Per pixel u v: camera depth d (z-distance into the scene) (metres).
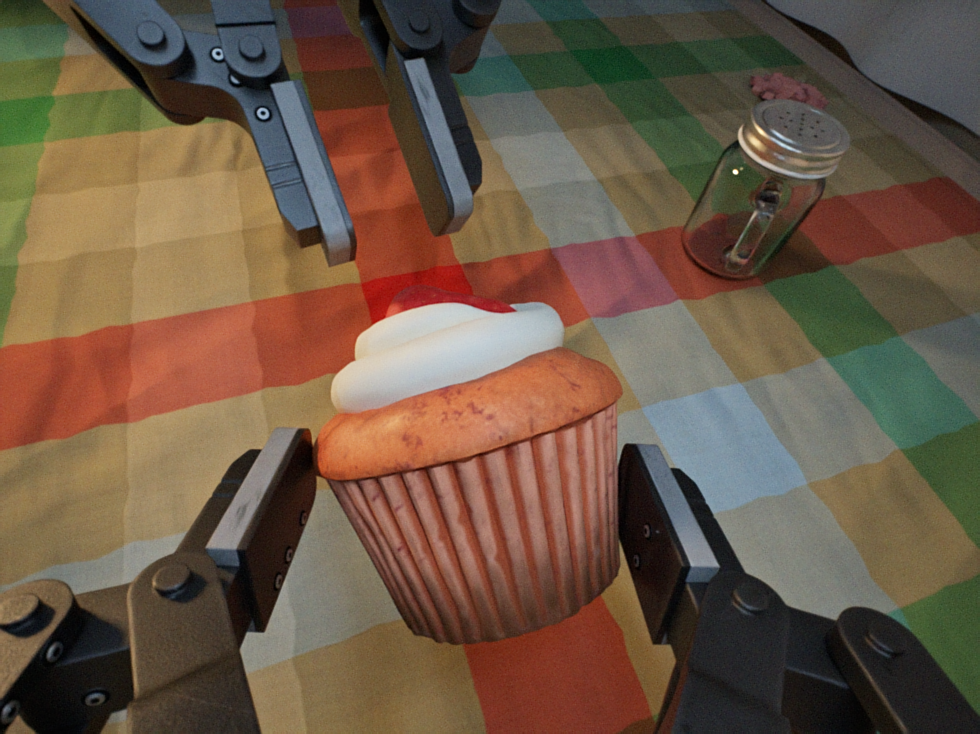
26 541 0.201
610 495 0.112
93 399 0.238
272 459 0.103
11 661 0.064
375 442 0.096
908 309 0.313
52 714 0.073
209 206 0.315
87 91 0.373
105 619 0.075
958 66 0.435
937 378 0.285
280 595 0.198
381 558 0.109
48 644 0.067
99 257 0.286
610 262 0.315
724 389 0.269
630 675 0.192
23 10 0.433
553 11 0.508
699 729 0.058
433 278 0.296
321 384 0.252
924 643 0.206
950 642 0.207
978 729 0.065
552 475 0.097
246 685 0.059
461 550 0.098
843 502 0.238
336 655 0.189
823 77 0.477
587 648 0.196
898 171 0.399
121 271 0.281
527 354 0.105
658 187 0.361
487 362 0.099
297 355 0.260
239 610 0.086
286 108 0.111
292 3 0.475
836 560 0.223
